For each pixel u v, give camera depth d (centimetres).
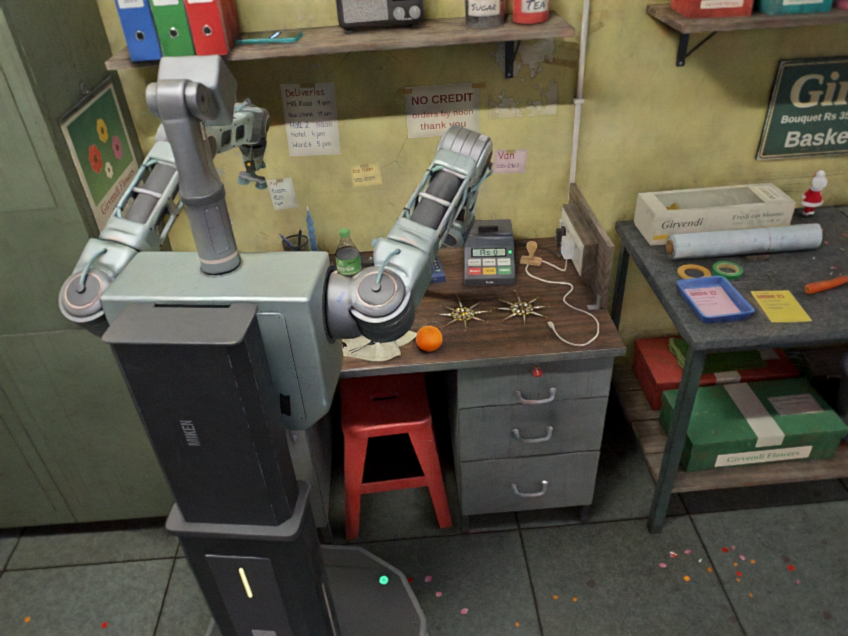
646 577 197.3
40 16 139.3
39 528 223.8
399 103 187.9
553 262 202.4
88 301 107.6
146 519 224.8
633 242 201.8
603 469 232.1
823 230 201.8
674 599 191.0
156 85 87.7
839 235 198.8
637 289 230.3
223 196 96.9
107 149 166.4
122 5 147.6
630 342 244.0
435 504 210.3
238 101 184.8
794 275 182.4
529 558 204.8
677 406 179.8
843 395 203.3
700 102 193.0
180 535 109.5
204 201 94.7
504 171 201.7
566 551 206.1
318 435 202.2
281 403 107.8
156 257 107.9
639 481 226.9
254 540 108.6
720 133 198.9
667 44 182.8
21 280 159.7
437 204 114.8
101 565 210.7
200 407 93.7
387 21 163.9
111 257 111.2
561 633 184.7
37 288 161.3
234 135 140.0
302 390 105.9
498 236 195.4
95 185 158.3
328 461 219.7
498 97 188.6
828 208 213.2
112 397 182.5
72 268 158.7
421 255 106.7
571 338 171.1
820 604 187.1
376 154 196.2
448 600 194.7
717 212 194.4
